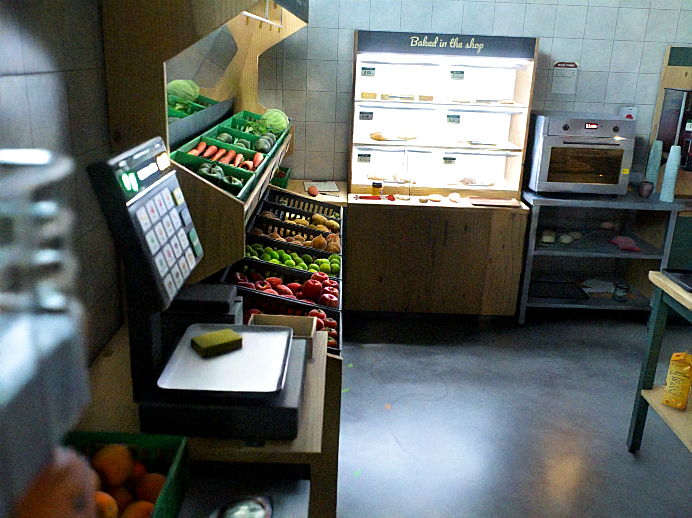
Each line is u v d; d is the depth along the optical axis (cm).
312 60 425.5
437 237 398.4
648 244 427.9
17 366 41.7
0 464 34.4
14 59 125.8
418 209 390.2
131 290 142.9
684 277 263.5
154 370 149.7
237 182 201.8
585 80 430.4
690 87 430.2
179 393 136.7
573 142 380.9
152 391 141.4
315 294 244.1
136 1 168.1
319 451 137.1
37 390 39.1
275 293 243.6
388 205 389.3
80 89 158.1
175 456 132.5
